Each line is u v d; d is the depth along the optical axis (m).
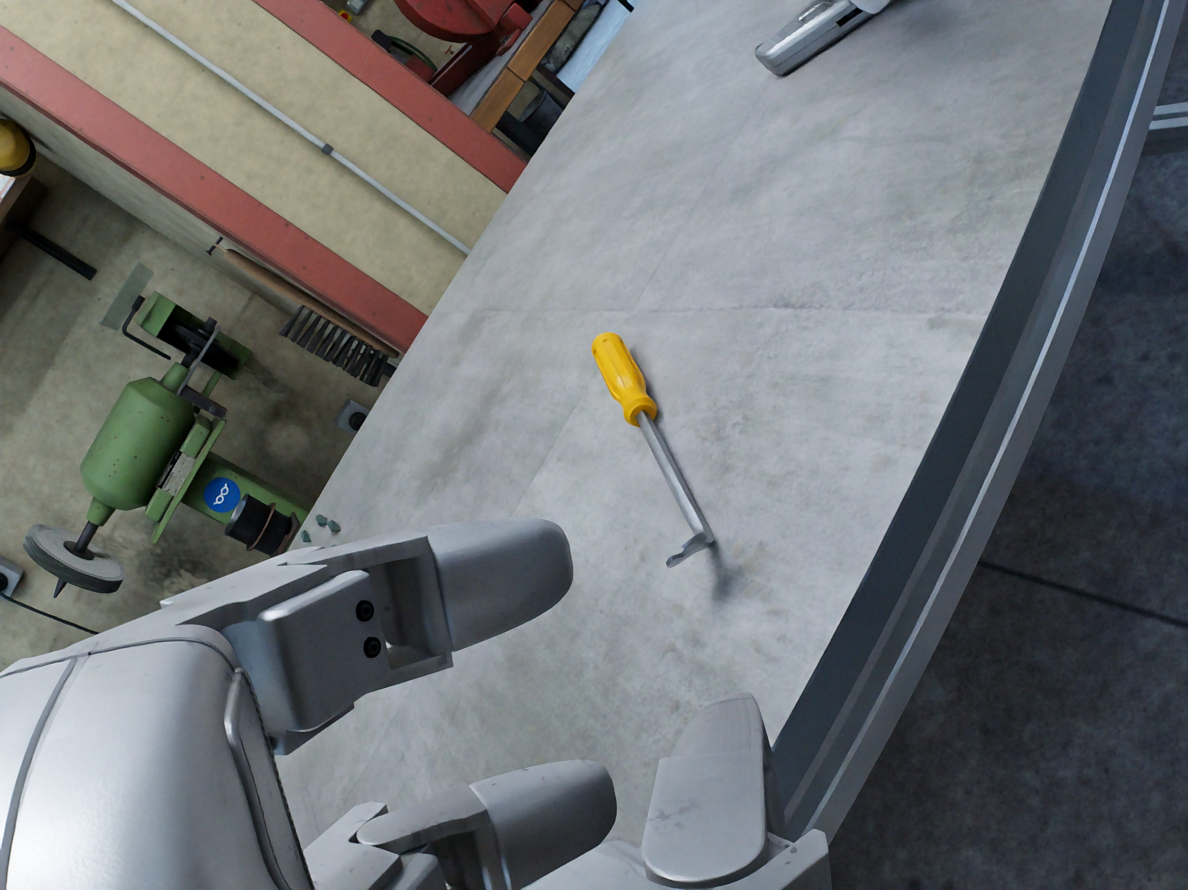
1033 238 0.275
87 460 1.283
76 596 1.511
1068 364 1.118
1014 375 0.310
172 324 1.305
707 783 0.094
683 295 0.453
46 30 0.745
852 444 0.288
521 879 0.148
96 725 0.067
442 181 0.992
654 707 0.295
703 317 0.422
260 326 1.635
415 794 0.392
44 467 1.455
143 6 0.792
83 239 1.440
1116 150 0.320
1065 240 0.302
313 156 0.912
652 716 0.293
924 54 0.386
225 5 0.835
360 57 0.917
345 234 0.943
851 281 0.338
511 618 0.150
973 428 0.270
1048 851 0.791
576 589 0.379
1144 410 0.980
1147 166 1.162
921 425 0.266
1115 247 1.145
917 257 0.312
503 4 1.236
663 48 0.771
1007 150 0.300
